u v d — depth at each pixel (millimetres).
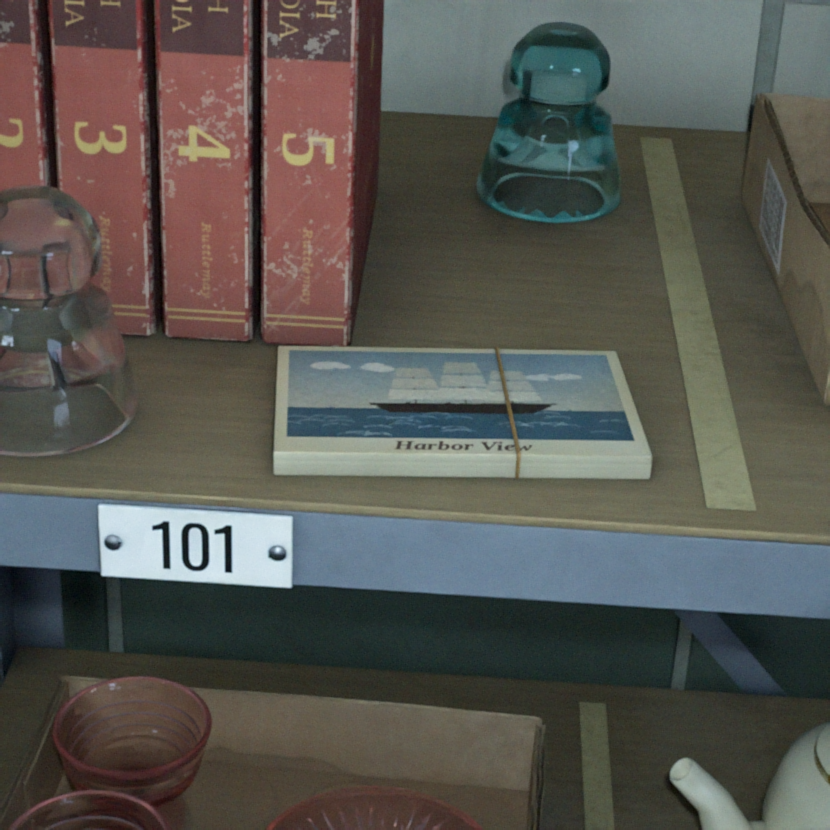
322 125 690
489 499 634
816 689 1243
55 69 684
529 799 1060
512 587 636
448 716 1076
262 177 703
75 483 631
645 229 873
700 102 1047
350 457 640
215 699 1086
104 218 713
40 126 697
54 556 640
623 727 1163
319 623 1239
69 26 676
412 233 855
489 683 1199
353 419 662
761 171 854
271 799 1078
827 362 703
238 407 688
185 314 731
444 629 1236
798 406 709
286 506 627
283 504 626
